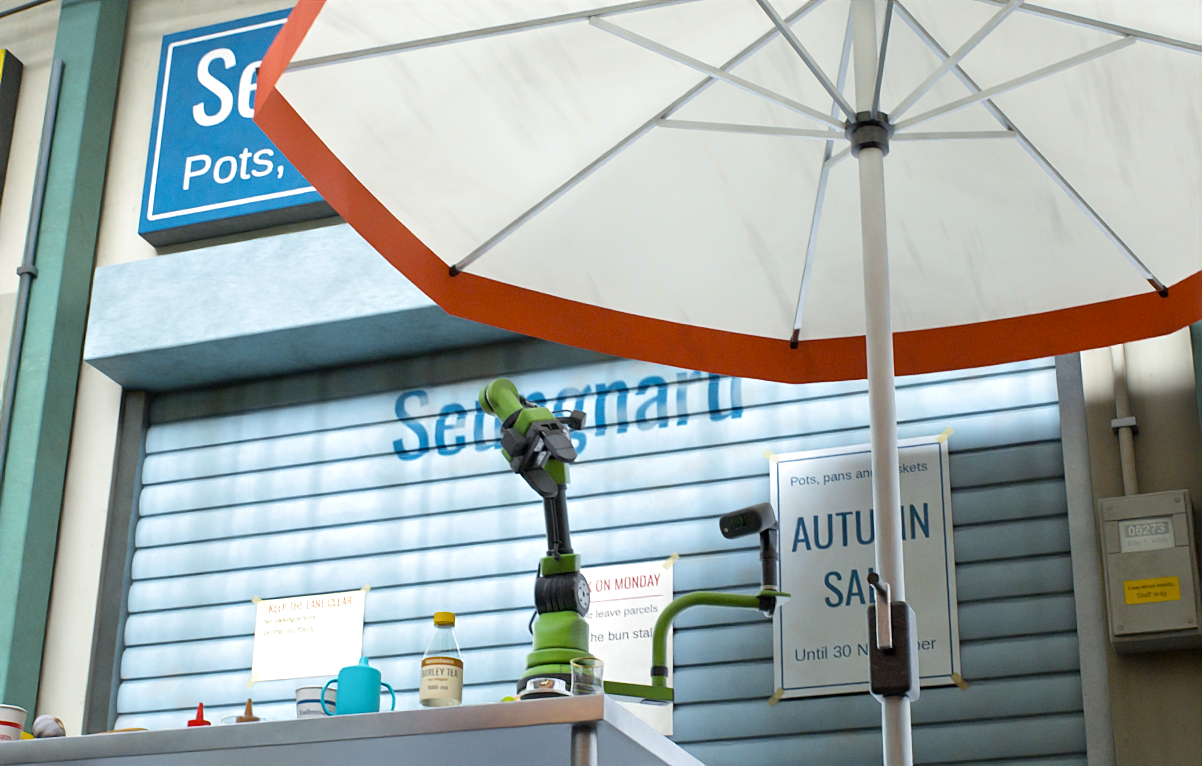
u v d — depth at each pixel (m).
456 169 3.912
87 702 5.071
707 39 3.756
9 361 5.345
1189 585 4.088
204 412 5.359
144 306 5.249
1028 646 4.330
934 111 3.541
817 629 4.509
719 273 4.315
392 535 4.998
